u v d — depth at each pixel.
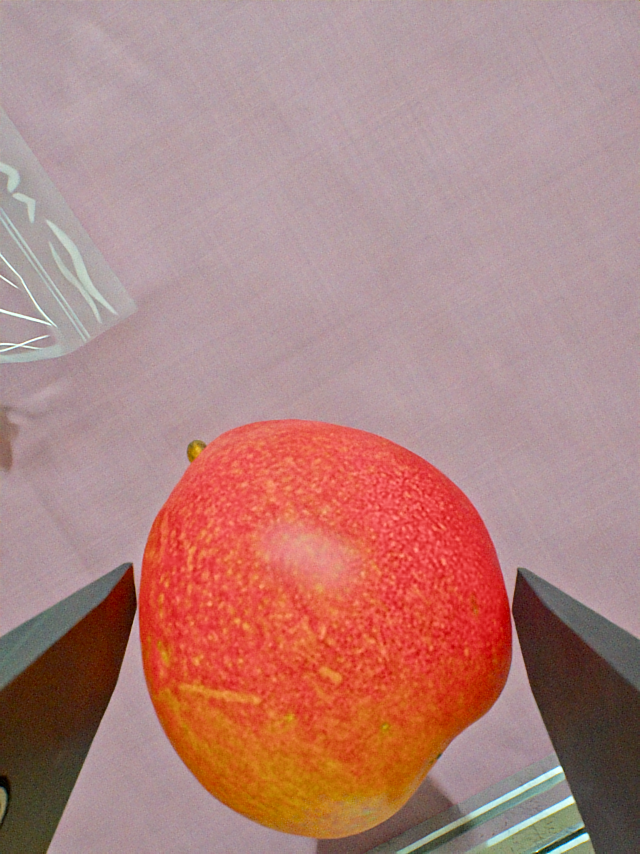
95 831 0.301
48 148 0.263
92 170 0.264
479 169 0.264
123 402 0.276
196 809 0.300
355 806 0.101
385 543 0.102
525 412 0.277
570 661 0.098
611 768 0.089
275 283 0.270
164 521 0.122
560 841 0.272
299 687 0.096
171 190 0.265
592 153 0.263
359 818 0.103
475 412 0.277
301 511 0.104
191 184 0.265
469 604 0.104
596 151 0.263
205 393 0.276
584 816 0.096
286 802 0.100
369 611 0.097
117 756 0.296
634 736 0.083
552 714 0.105
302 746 0.096
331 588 0.098
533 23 0.257
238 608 0.100
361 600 0.097
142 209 0.266
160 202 0.266
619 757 0.086
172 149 0.263
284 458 0.115
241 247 0.268
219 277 0.270
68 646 0.096
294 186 0.265
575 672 0.097
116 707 0.293
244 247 0.268
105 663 0.108
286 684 0.096
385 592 0.098
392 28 0.257
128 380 0.275
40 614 0.101
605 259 0.269
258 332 0.272
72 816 0.300
